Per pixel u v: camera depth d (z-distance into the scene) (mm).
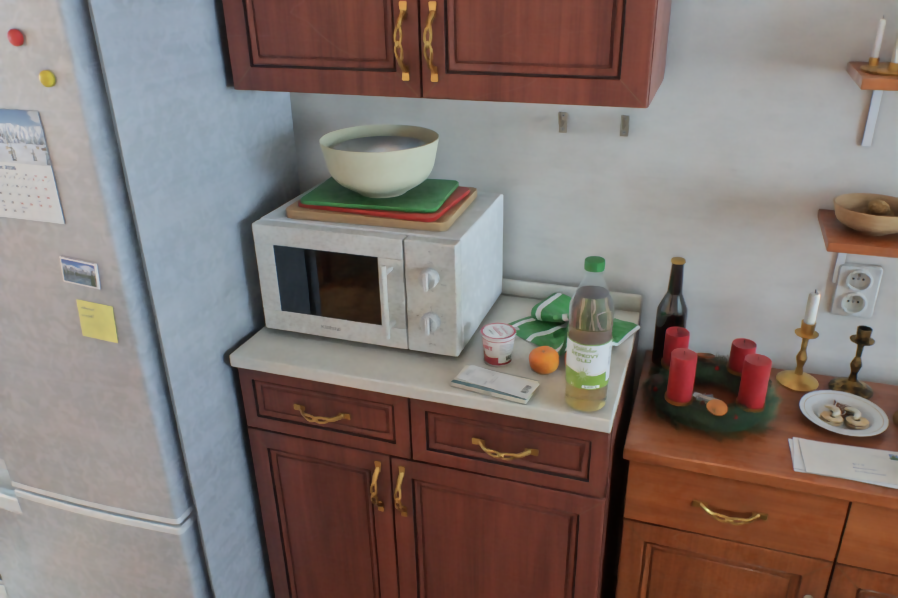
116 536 1601
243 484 1742
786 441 1440
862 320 1599
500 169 1729
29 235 1311
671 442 1444
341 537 1740
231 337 1623
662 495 1463
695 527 1468
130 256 1304
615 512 1775
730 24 1452
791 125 1489
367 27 1348
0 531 1757
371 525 1689
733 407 1455
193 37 1387
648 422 1505
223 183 1528
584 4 1212
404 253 1469
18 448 1584
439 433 1515
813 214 1544
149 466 1477
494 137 1703
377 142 1671
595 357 1312
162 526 1544
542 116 1647
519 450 1465
